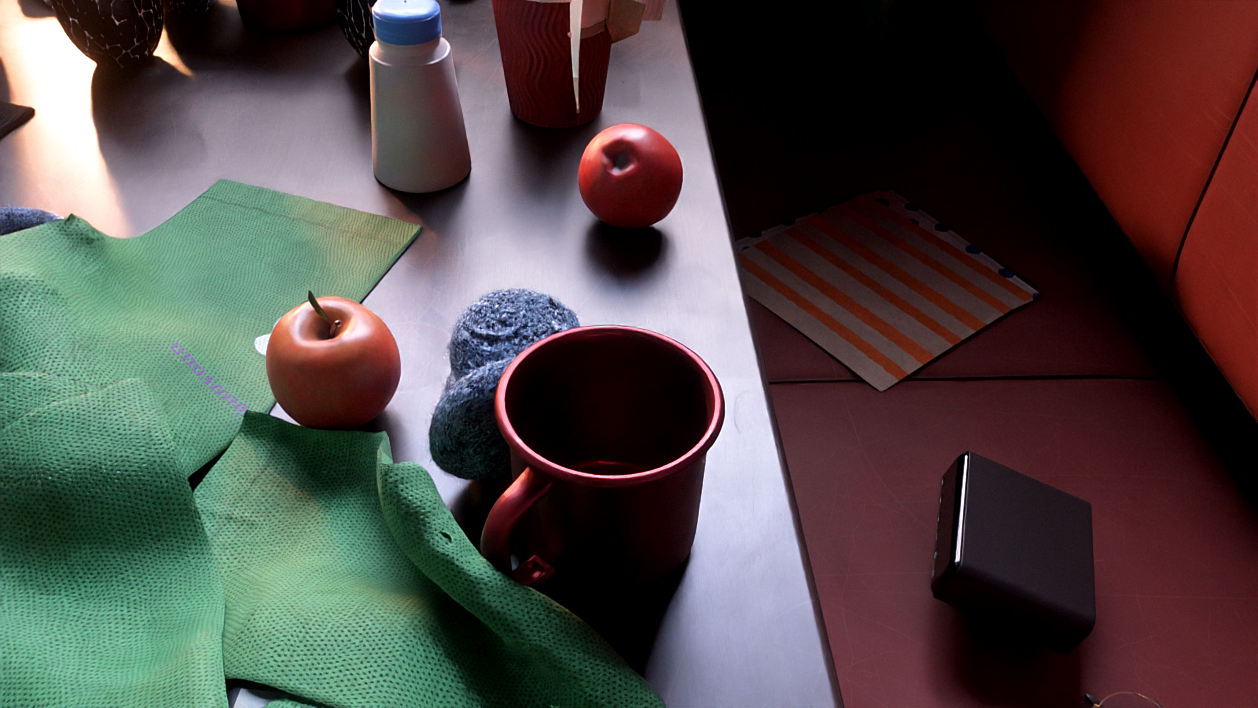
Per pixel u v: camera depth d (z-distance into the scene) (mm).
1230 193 841
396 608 405
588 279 609
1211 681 749
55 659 402
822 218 1154
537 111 724
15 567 432
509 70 718
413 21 608
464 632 412
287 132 718
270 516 471
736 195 1192
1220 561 829
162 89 756
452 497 486
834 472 885
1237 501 882
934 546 771
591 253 628
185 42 811
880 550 827
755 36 1493
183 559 444
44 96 743
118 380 483
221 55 797
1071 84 1092
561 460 493
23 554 433
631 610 444
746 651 431
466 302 590
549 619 396
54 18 833
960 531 744
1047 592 724
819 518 849
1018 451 909
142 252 597
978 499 767
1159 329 1048
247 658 388
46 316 485
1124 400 963
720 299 599
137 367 497
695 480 425
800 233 1131
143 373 496
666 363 454
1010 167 1257
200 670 383
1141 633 777
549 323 503
